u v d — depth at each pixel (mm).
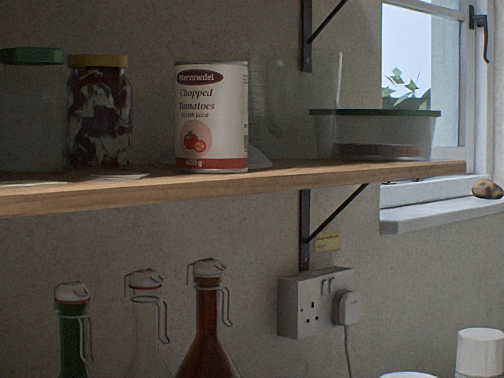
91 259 946
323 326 1247
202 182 760
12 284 863
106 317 967
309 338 1287
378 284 1439
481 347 1008
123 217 981
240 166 827
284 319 1211
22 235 870
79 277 933
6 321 859
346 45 1324
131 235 992
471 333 1040
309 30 1236
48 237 897
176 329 1060
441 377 1659
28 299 880
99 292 957
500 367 1014
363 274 1399
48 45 883
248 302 1168
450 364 1687
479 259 1763
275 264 1211
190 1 1047
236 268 1144
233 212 1134
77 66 826
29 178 734
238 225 1143
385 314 1465
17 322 870
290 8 1207
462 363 1025
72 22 906
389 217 1463
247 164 907
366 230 1399
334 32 1297
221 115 809
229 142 815
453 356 1696
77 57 826
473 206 1664
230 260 1134
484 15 1935
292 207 1236
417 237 1538
